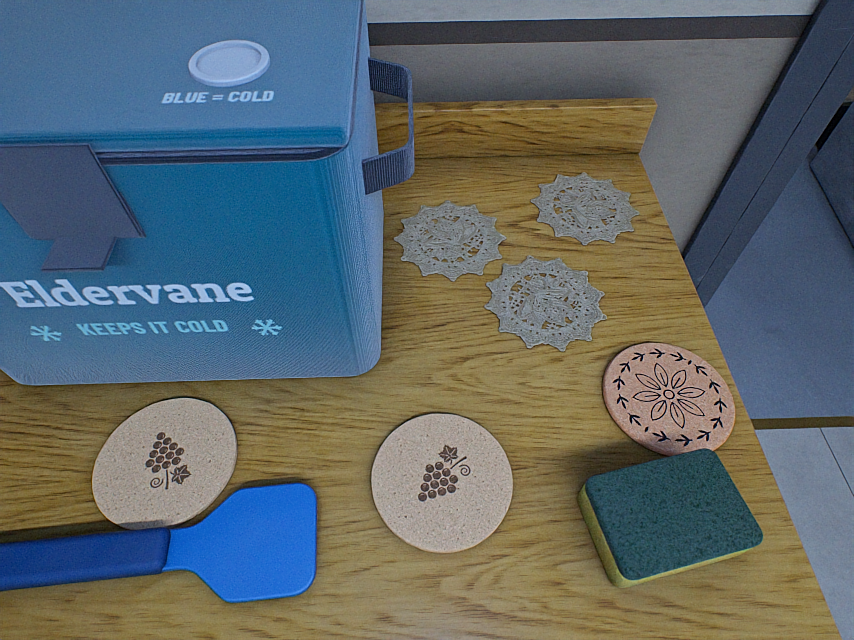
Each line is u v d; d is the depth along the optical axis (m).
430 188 0.578
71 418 0.422
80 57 0.296
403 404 0.428
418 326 0.472
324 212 0.298
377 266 0.438
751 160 0.653
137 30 0.313
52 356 0.401
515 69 0.564
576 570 0.356
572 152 0.606
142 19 0.321
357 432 0.414
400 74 0.394
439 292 0.495
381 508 0.375
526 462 0.400
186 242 0.312
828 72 0.565
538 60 0.557
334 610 0.343
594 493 0.354
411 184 0.582
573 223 0.545
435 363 0.450
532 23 0.528
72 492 0.388
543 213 0.554
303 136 0.259
